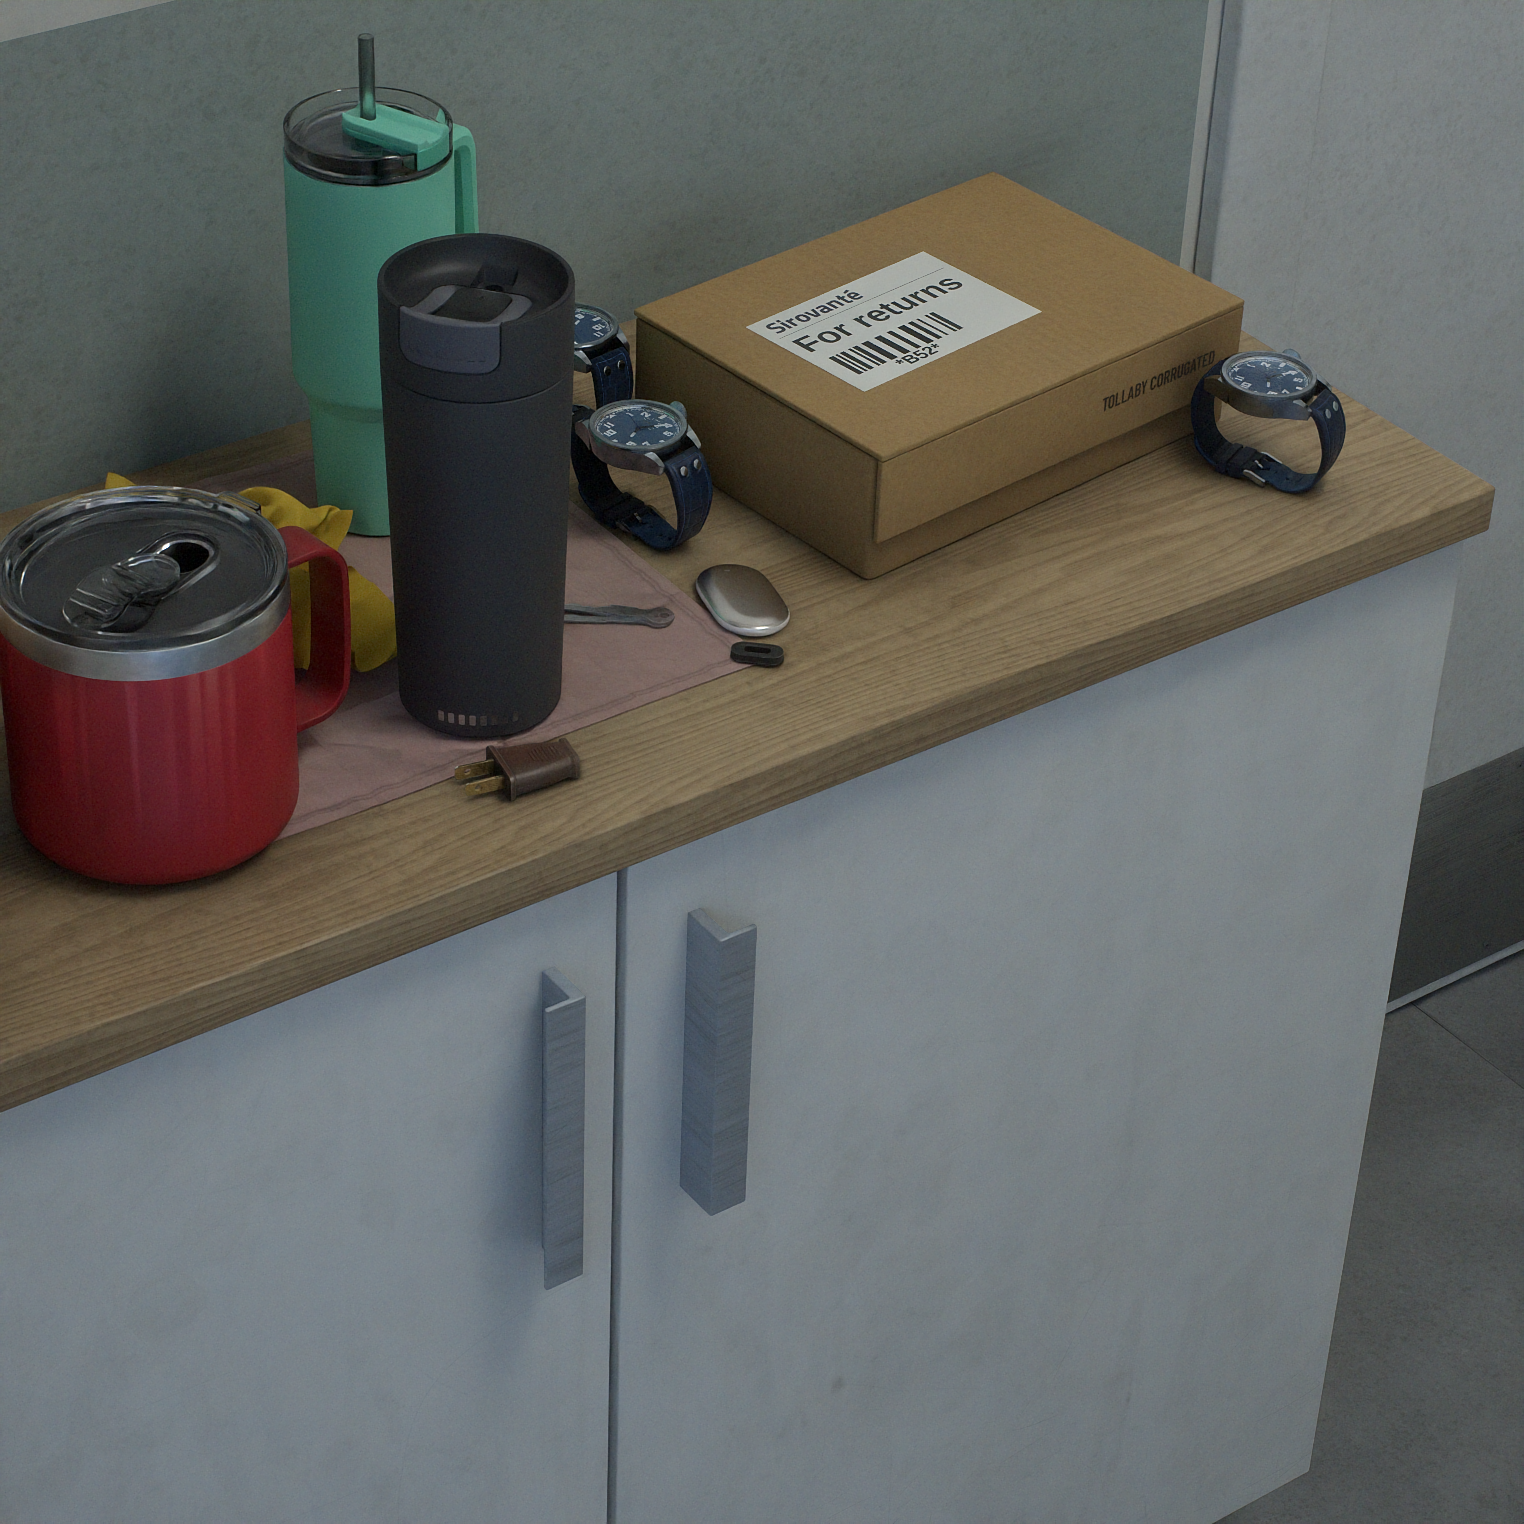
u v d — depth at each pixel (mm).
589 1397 1785
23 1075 1453
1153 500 1810
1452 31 2229
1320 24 2128
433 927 1546
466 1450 1750
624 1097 1691
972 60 2009
